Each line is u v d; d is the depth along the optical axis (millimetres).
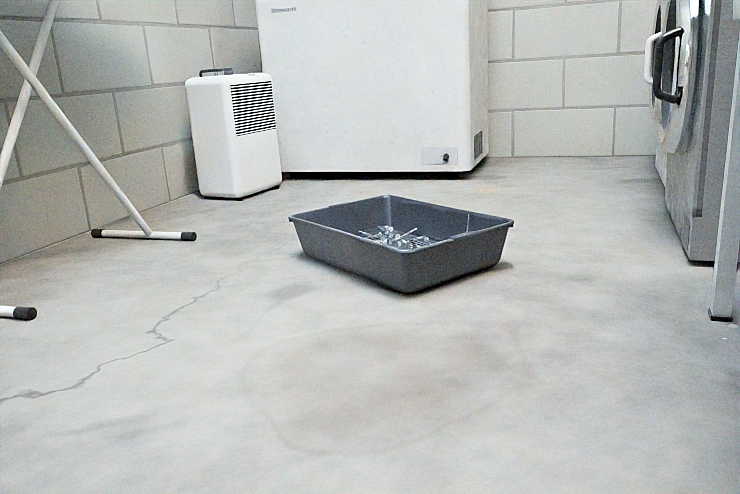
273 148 2642
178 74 2605
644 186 2314
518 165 2892
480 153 2811
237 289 1519
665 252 1585
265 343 1214
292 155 2830
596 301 1311
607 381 999
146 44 2416
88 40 2139
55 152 2025
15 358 1221
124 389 1073
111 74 2246
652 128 2871
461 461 827
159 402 1023
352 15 2566
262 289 1508
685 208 1555
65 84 2053
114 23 2254
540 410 931
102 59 2202
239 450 882
